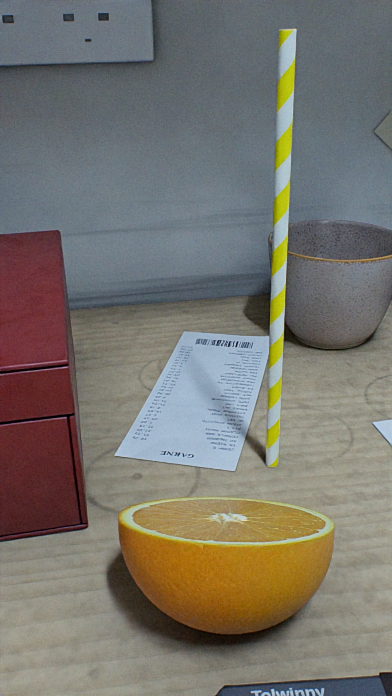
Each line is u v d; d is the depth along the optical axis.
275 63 0.471
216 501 0.279
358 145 0.506
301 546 0.218
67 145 0.472
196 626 0.229
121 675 0.235
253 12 0.454
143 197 0.497
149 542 0.221
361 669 0.235
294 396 0.400
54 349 0.271
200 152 0.490
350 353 0.448
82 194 0.489
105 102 0.464
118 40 0.439
